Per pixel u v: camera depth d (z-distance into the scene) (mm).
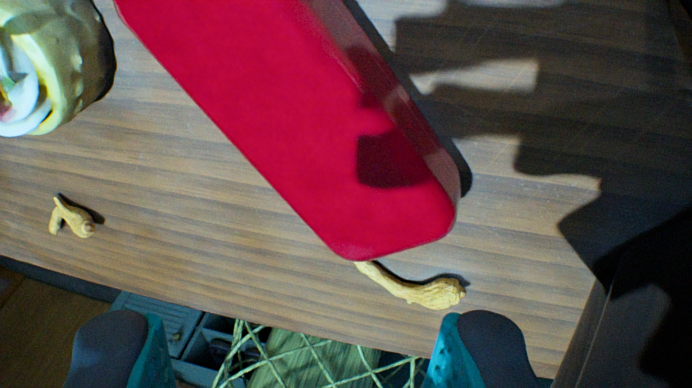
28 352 2042
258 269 302
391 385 1243
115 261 353
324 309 313
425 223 186
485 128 190
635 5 142
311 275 291
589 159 186
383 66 175
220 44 156
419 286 261
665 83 155
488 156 199
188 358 1626
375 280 263
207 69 164
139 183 277
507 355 71
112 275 371
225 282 325
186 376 1532
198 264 319
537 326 266
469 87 180
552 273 235
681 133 166
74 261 377
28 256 403
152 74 218
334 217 198
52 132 269
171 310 1719
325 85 157
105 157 270
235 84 166
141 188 280
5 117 193
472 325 76
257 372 1103
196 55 161
